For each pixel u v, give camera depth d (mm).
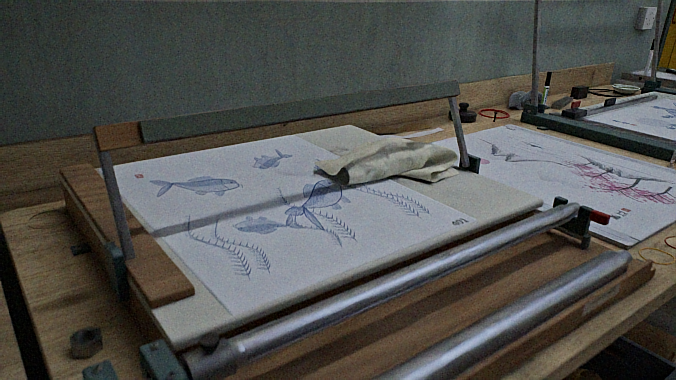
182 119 632
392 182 880
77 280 689
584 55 2004
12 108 907
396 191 844
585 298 635
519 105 1664
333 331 587
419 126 1436
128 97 1018
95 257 744
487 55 1648
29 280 685
